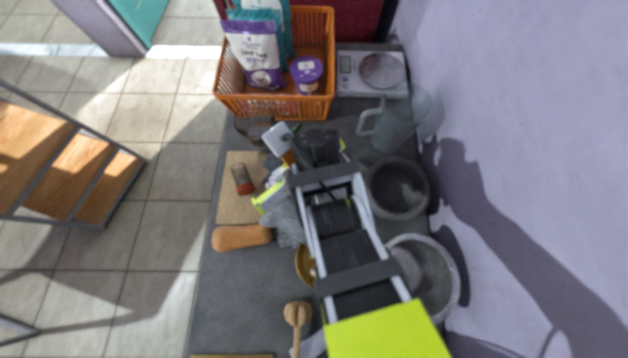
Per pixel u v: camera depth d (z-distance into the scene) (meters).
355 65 0.679
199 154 1.478
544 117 0.276
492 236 0.356
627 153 0.201
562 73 0.256
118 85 1.658
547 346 0.268
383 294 0.165
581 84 0.237
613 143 0.211
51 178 1.146
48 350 1.112
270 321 0.478
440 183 0.512
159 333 1.141
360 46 0.745
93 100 1.612
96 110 1.584
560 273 0.255
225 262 0.517
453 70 0.467
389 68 0.669
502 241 0.336
